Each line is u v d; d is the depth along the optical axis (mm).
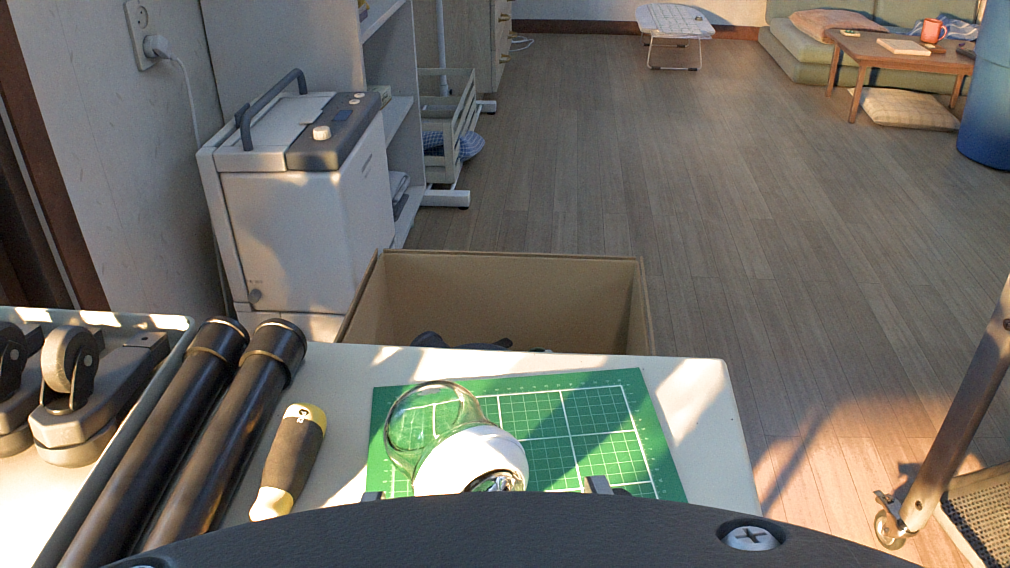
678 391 557
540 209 2131
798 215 2090
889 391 1437
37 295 953
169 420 482
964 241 1960
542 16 3852
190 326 578
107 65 1027
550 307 1116
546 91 3044
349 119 1198
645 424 525
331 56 1329
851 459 1284
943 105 2978
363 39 1376
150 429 472
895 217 2081
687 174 2329
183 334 571
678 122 2728
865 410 1392
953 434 924
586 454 501
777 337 1600
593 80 3171
